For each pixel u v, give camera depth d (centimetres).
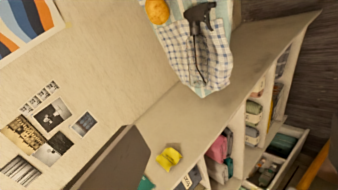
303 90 108.7
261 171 143.4
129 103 80.2
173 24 55.0
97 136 76.2
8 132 54.8
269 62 70.8
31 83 54.7
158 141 68.8
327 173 119.9
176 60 67.1
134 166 7.3
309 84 104.1
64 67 59.2
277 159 118.9
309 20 79.4
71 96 64.0
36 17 48.7
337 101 100.8
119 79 73.2
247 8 102.0
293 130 127.3
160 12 48.3
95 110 71.6
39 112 58.8
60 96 61.3
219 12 40.4
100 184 5.8
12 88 51.8
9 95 51.9
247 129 114.5
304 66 99.9
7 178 59.3
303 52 95.9
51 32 52.3
